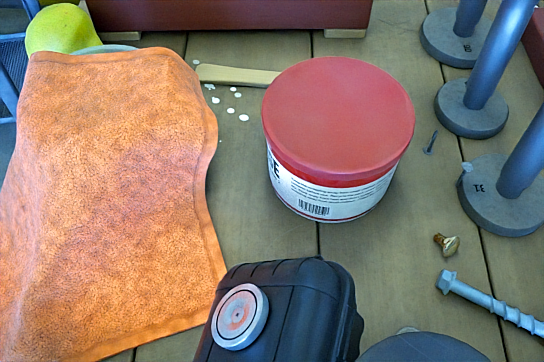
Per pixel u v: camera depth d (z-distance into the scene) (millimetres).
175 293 395
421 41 563
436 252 422
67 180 364
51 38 471
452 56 536
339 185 381
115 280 397
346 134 384
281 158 380
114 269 399
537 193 439
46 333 362
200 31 573
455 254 421
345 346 302
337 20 547
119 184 380
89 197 370
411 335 298
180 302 391
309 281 309
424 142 487
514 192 426
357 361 289
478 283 406
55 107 385
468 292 388
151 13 533
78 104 389
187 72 436
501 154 464
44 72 402
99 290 392
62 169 364
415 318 390
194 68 540
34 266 367
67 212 366
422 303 397
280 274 324
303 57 551
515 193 427
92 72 409
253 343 302
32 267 371
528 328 377
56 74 404
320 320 299
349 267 414
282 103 401
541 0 614
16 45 1662
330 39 567
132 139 371
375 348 294
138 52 422
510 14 397
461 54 537
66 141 366
